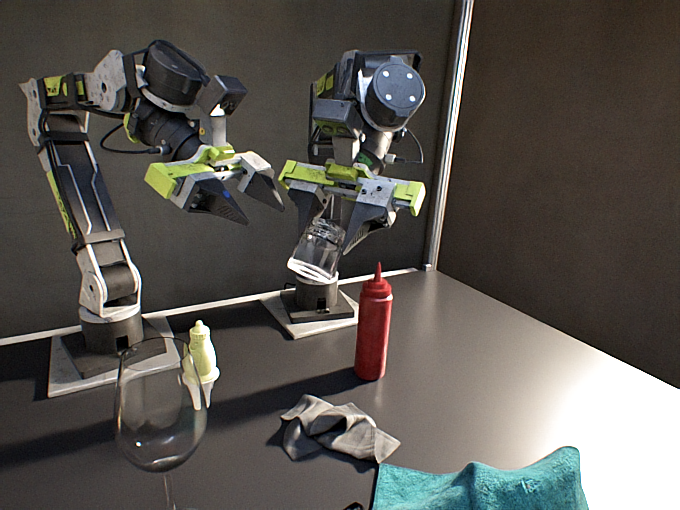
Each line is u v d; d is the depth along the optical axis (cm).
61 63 192.8
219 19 219.2
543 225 250.7
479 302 108.3
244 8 223.5
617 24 204.4
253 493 51.8
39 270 214.0
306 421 61.2
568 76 227.4
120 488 51.4
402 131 55.2
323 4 243.5
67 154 69.1
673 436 65.7
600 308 228.1
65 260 218.4
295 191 52.8
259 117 245.3
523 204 260.5
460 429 64.3
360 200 49.1
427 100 301.2
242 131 242.9
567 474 44.7
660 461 60.7
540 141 245.7
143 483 52.3
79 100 57.6
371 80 47.4
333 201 84.8
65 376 69.4
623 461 60.2
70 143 70.5
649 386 77.9
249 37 229.1
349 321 92.7
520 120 255.1
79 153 70.5
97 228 70.3
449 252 320.1
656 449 62.9
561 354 86.6
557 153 237.9
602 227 222.0
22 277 211.3
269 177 56.6
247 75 234.7
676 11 184.4
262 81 239.8
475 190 291.3
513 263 272.1
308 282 91.7
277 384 72.0
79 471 53.4
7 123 190.0
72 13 189.3
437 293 112.1
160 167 44.9
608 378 79.5
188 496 50.9
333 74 60.9
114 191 219.7
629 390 76.3
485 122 277.1
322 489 52.9
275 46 237.4
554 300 250.7
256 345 83.1
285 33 237.9
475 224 295.0
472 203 295.0
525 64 247.9
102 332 71.8
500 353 85.6
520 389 74.7
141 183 224.9
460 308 104.3
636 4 196.7
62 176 67.5
